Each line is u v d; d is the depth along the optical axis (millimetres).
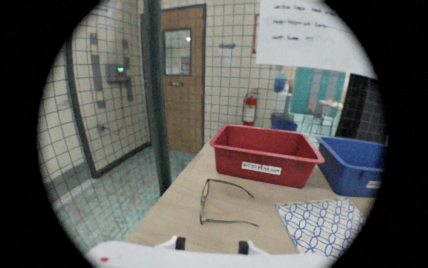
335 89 5307
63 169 1448
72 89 1403
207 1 1719
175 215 376
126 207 1459
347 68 609
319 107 3424
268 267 103
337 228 326
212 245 306
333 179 464
